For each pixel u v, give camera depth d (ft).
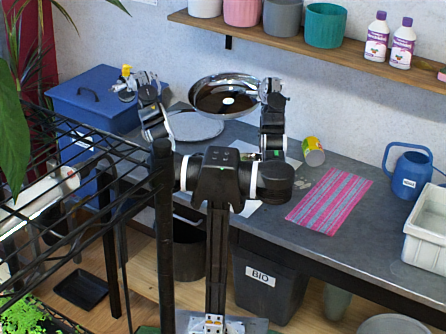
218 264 6.008
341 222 6.566
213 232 5.790
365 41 6.885
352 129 7.535
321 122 7.741
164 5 8.235
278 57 7.640
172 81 8.807
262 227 6.475
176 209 7.145
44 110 2.297
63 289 9.551
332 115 7.602
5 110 1.469
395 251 6.200
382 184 7.236
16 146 1.517
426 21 6.366
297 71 7.583
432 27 6.360
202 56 8.294
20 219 1.935
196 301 8.405
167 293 2.332
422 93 6.789
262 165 5.454
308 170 7.438
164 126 6.091
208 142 7.915
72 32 9.484
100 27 9.095
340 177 7.305
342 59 6.380
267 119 6.134
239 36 6.943
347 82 7.267
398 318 7.888
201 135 8.054
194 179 5.418
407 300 5.901
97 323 8.996
